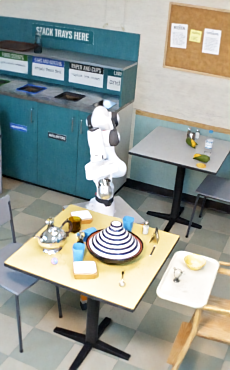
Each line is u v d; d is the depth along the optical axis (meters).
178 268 2.631
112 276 2.532
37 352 2.972
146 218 4.577
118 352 2.988
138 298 2.387
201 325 2.518
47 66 4.956
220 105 4.406
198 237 4.342
